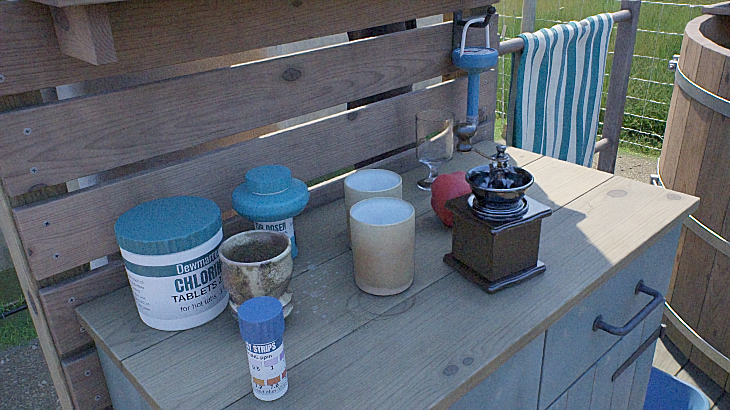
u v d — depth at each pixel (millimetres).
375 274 737
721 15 2182
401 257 731
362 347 666
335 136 979
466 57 1058
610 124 1801
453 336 678
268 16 827
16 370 1996
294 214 787
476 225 734
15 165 666
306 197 798
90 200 735
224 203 870
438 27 1069
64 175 704
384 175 864
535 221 757
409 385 610
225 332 699
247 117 852
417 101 1091
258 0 809
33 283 737
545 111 1498
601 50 1578
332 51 921
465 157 1175
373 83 1001
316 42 2974
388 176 860
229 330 702
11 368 2006
